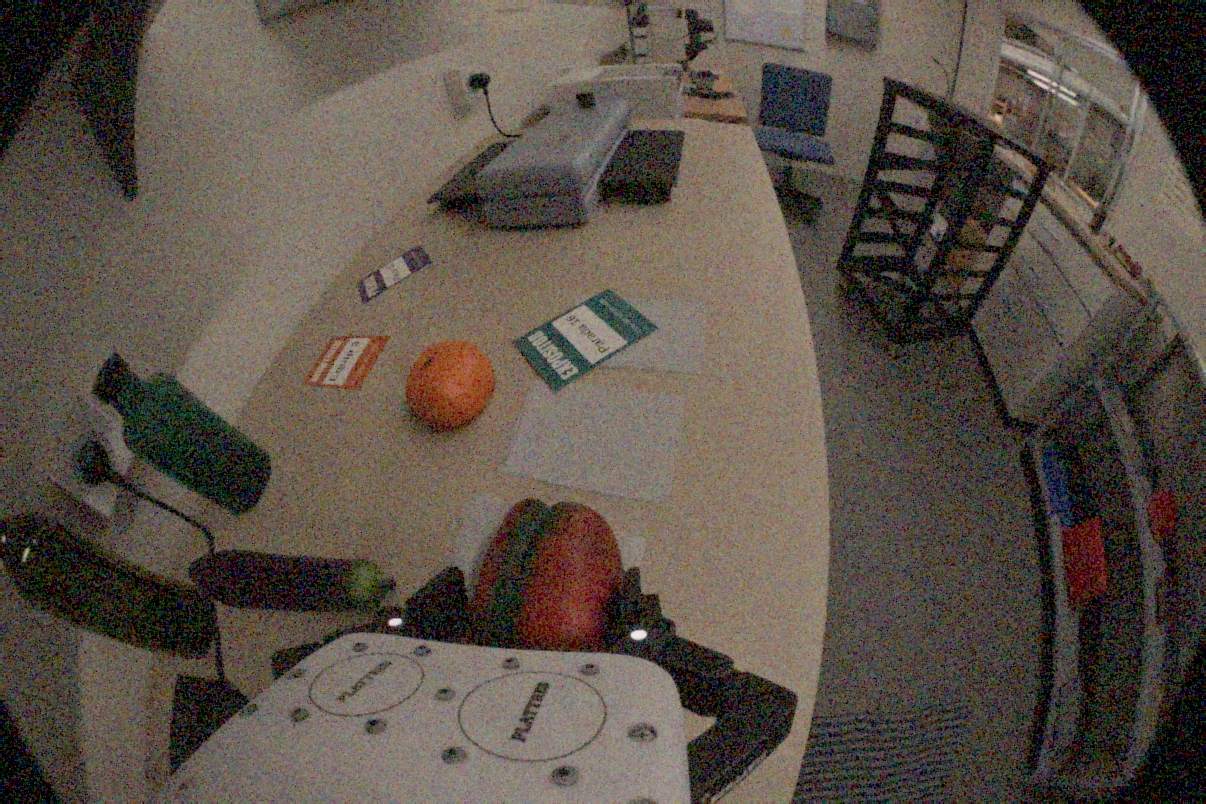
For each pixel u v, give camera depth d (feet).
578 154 1.142
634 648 0.312
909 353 4.253
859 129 6.038
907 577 2.869
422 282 1.287
